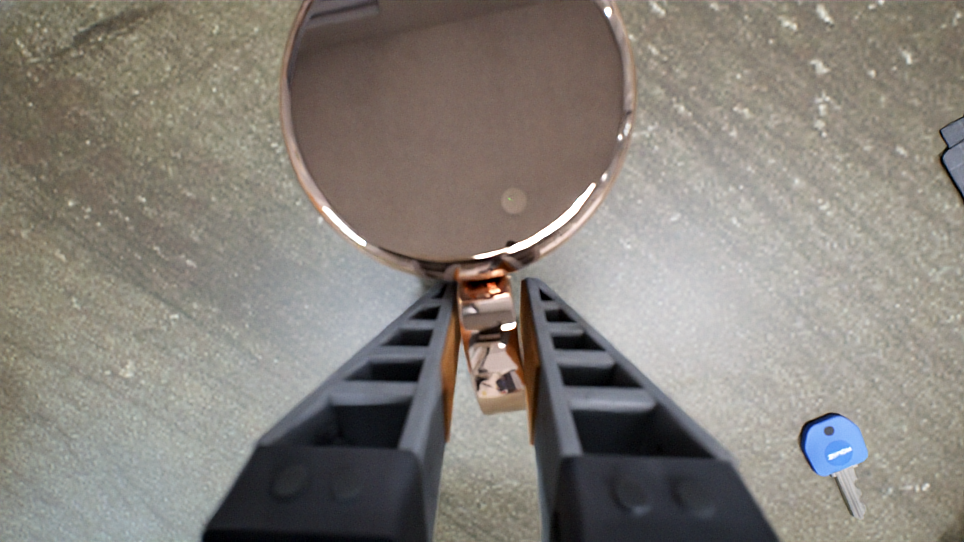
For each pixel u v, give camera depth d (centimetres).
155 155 18.4
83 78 18.2
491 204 8.9
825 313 17.5
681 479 5.2
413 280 18.3
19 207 18.9
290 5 17.5
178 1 17.7
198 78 18.0
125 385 19.4
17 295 19.3
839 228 17.1
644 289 17.8
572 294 18.0
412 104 8.8
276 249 18.5
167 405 19.4
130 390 19.4
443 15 8.6
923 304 17.2
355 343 18.7
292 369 18.9
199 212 18.5
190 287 18.8
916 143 16.7
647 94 17.1
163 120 18.2
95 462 19.9
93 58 18.1
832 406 17.8
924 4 16.2
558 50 8.6
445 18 8.6
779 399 17.9
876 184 16.9
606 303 17.9
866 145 16.8
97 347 19.3
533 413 8.4
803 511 18.3
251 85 17.9
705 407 18.1
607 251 17.7
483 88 8.7
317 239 18.3
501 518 19.1
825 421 17.6
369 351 8.1
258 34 17.7
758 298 17.6
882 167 16.8
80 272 19.0
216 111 18.1
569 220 8.9
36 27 18.1
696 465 5.4
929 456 17.8
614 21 8.5
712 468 5.3
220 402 19.3
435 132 8.8
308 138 9.0
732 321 17.7
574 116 8.7
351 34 8.8
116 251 18.9
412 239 9.1
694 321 17.8
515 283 18.0
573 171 8.8
